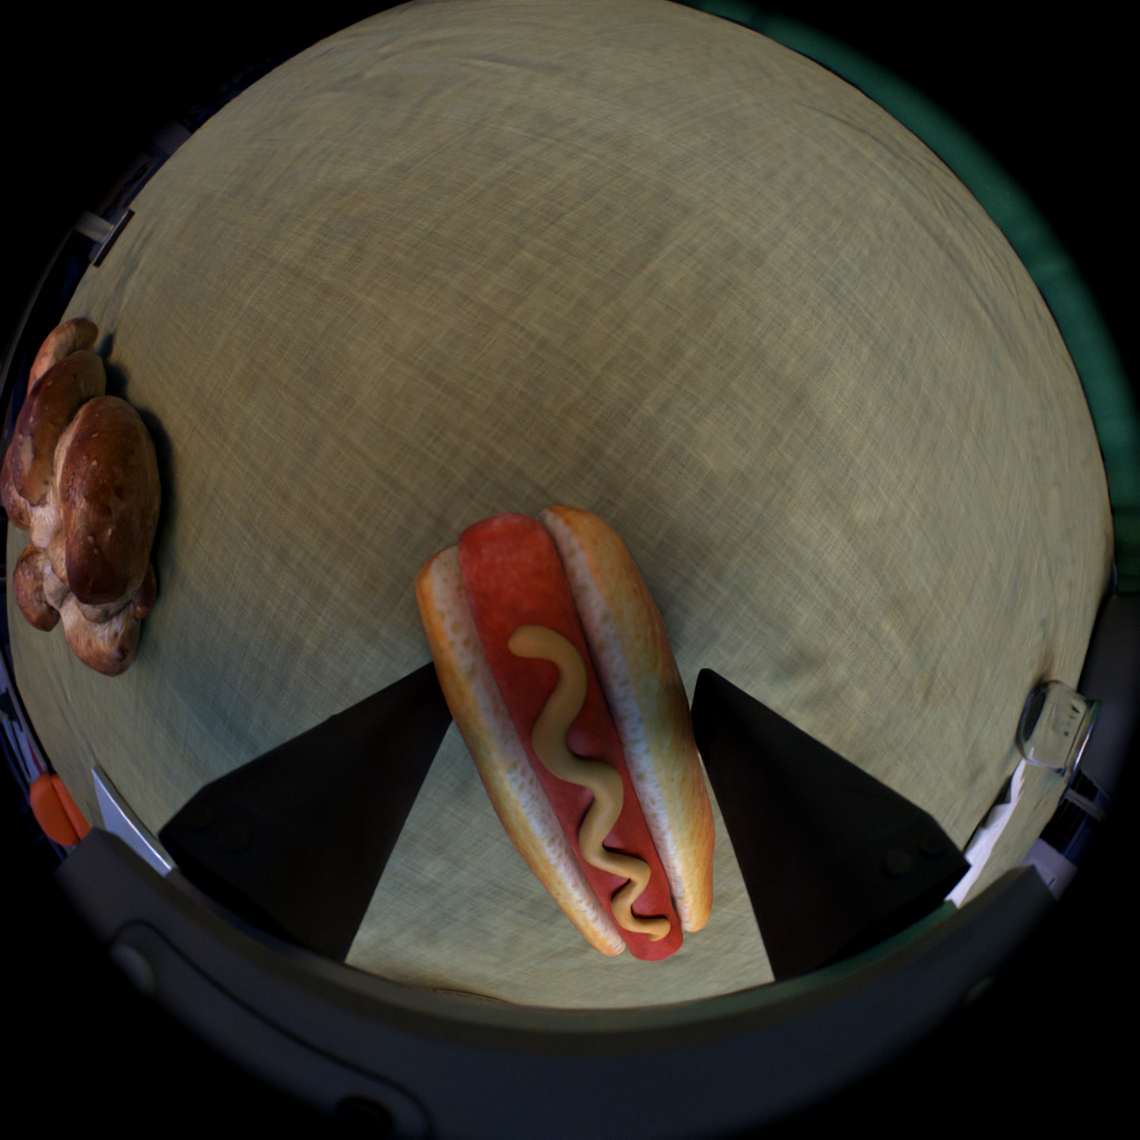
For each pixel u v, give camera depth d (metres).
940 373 0.108
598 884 0.079
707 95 0.087
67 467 0.053
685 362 0.109
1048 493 0.117
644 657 0.075
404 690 0.076
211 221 0.088
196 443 0.106
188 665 0.116
